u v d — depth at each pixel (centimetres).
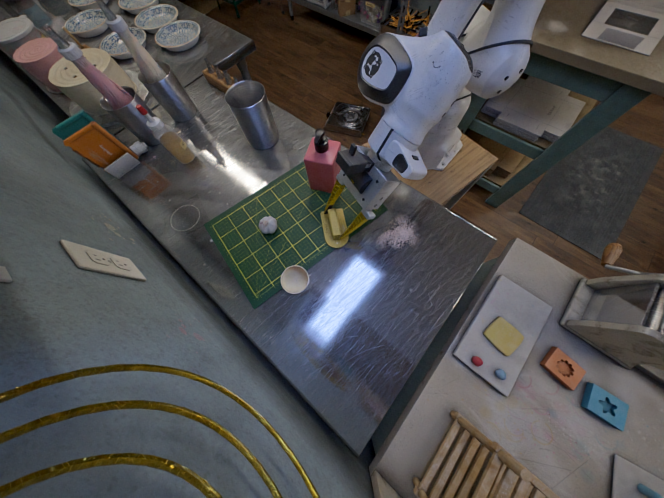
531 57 93.3
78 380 20.0
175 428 22.9
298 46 243.4
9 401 15.7
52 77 72.6
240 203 63.8
